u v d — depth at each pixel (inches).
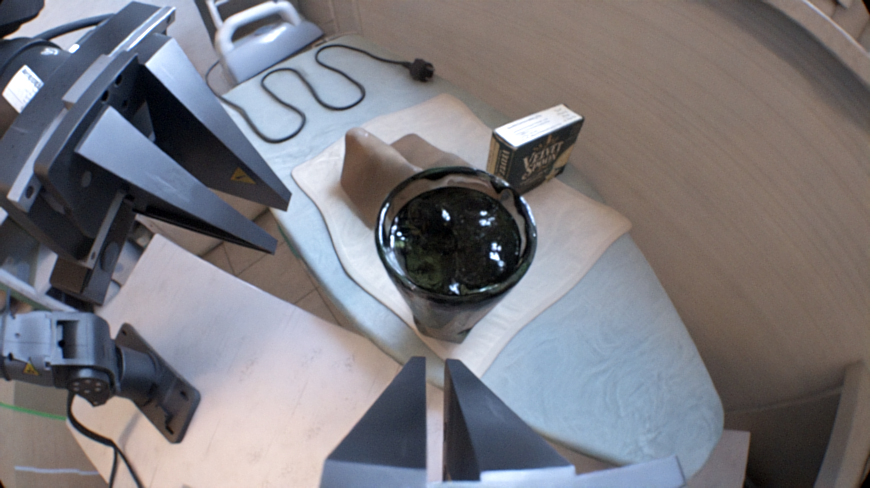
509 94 24.36
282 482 9.16
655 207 18.87
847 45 3.38
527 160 11.59
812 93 6.59
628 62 14.56
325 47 22.24
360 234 13.06
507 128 11.16
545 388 9.84
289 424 10.39
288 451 9.83
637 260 12.22
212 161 4.69
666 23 11.19
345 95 18.41
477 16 21.21
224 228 4.32
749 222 12.92
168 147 4.25
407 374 4.30
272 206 6.03
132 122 3.28
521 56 20.77
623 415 9.09
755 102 9.54
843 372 8.30
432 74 18.80
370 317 11.31
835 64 4.85
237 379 11.19
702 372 9.49
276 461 9.58
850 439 4.93
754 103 9.62
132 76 2.68
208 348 11.80
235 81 20.76
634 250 12.47
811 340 10.68
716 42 9.61
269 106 18.39
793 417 12.18
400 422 2.65
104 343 7.57
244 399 10.78
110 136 2.43
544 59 19.36
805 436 11.04
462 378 4.29
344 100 18.12
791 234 10.58
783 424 13.19
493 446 2.25
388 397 3.30
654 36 12.23
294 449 9.89
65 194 2.07
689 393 9.15
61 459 17.70
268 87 19.74
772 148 9.84
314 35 24.11
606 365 10.09
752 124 10.28
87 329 7.03
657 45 12.43
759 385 15.69
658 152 16.44
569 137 12.10
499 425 2.69
